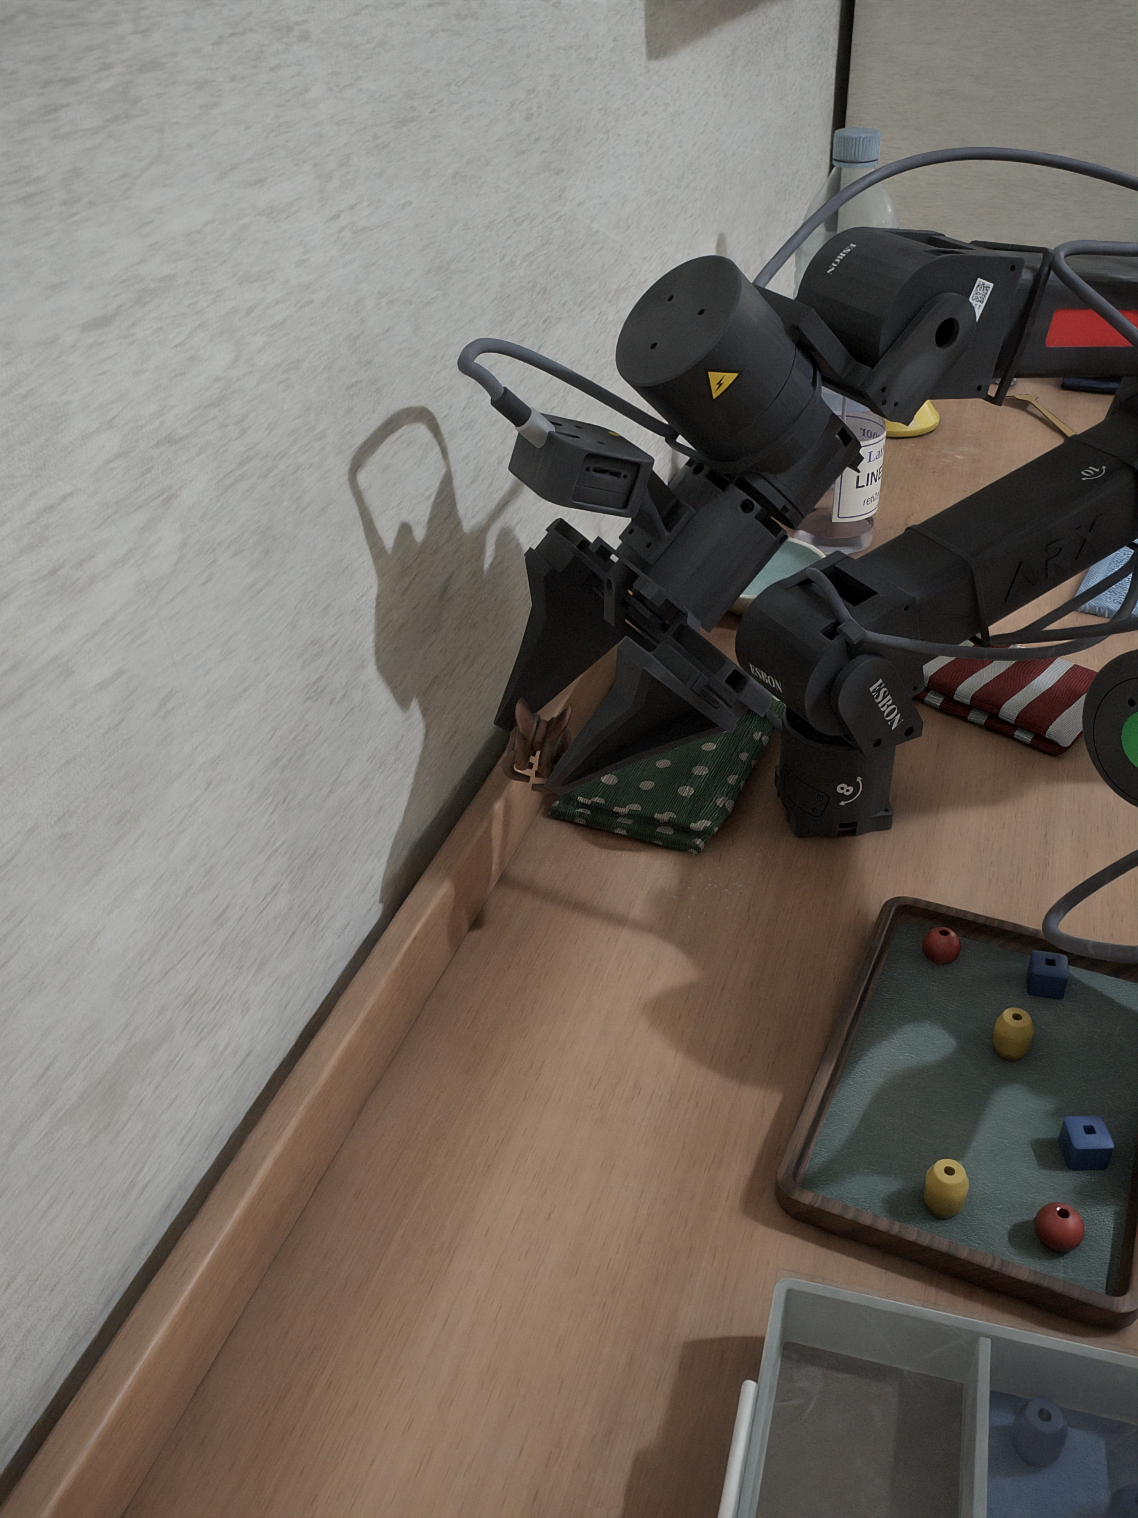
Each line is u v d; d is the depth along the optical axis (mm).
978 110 1377
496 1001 607
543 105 648
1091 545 671
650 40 791
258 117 422
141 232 377
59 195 344
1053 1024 576
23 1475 391
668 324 520
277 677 491
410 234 536
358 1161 535
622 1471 429
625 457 515
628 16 746
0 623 349
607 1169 527
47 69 333
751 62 1043
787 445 540
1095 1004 585
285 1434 443
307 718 519
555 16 644
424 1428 443
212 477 430
